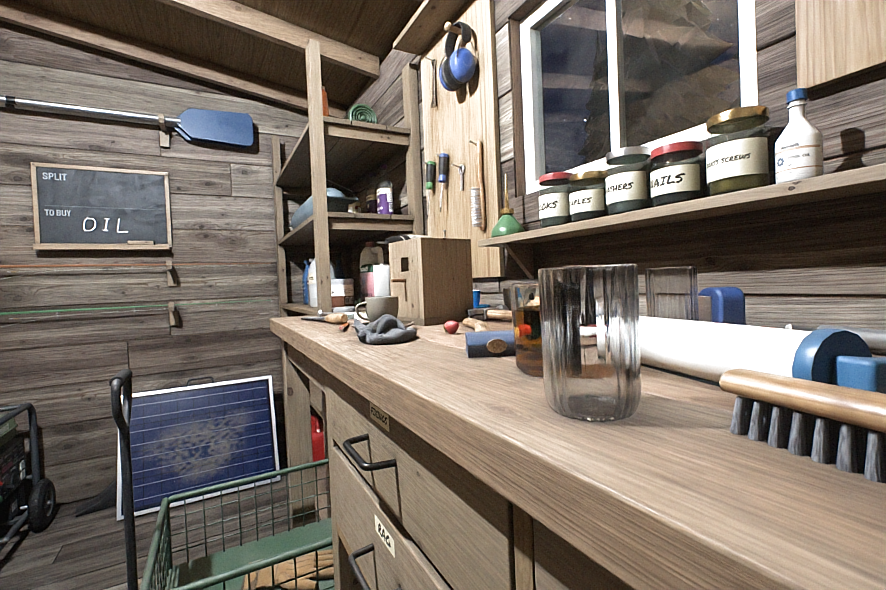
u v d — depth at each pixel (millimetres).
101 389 2094
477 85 1285
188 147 2280
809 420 214
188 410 2091
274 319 1272
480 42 1261
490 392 352
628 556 178
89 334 2074
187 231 2275
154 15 1873
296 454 1299
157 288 2208
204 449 2065
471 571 349
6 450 1691
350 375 542
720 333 331
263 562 814
